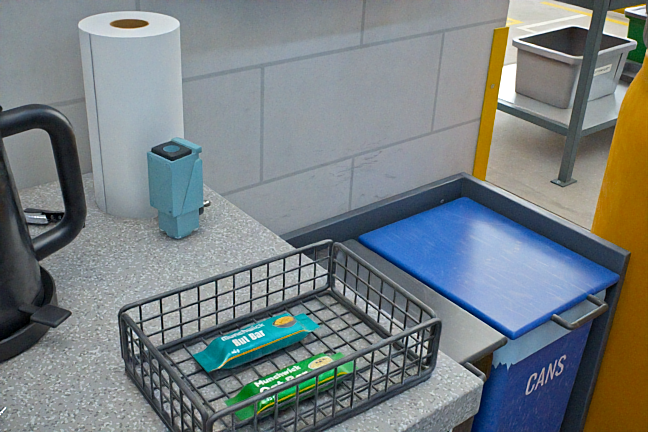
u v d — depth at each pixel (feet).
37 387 2.287
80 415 2.195
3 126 2.350
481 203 5.280
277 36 3.943
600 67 11.102
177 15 3.539
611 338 4.923
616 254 4.551
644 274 4.553
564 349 4.576
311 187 4.530
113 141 3.049
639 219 4.566
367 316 2.616
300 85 4.169
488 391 4.292
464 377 2.420
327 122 4.404
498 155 11.457
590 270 4.561
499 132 12.259
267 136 4.164
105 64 2.905
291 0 3.910
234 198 4.189
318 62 4.185
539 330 4.204
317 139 4.407
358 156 4.680
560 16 19.220
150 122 3.031
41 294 2.546
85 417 2.189
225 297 2.738
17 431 2.130
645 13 13.010
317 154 4.454
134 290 2.749
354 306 2.664
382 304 4.154
